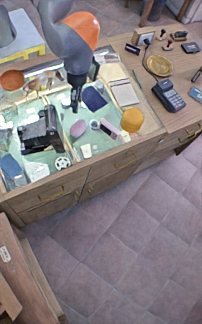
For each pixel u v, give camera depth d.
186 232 2.028
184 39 1.511
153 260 1.907
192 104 1.341
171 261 1.923
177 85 1.372
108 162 1.262
